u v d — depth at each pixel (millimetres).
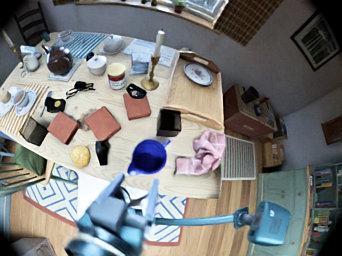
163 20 779
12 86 305
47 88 379
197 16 808
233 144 1484
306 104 1066
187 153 459
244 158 1460
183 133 484
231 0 450
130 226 100
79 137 368
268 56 800
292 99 1126
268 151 1483
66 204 759
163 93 528
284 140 1433
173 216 997
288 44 586
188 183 418
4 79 501
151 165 405
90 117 375
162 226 935
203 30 804
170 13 695
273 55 764
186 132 489
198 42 929
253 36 636
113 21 791
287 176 968
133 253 84
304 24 337
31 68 345
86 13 668
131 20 791
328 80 569
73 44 504
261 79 1082
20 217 476
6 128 250
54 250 502
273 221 127
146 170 386
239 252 949
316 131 882
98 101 434
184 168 390
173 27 832
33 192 659
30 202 604
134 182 372
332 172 531
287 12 358
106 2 590
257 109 1123
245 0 400
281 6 347
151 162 408
